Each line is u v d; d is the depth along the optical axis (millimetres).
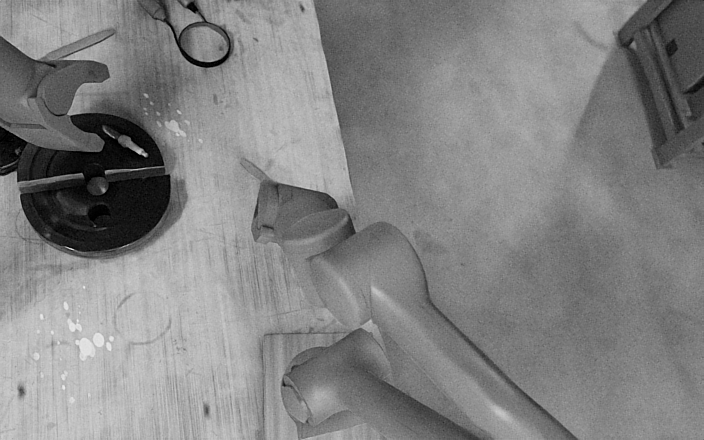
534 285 1907
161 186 887
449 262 1883
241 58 1038
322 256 507
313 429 798
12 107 707
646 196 2110
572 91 2220
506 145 2081
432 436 550
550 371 1813
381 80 2084
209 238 913
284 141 995
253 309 886
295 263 569
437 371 453
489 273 1894
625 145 2174
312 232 557
